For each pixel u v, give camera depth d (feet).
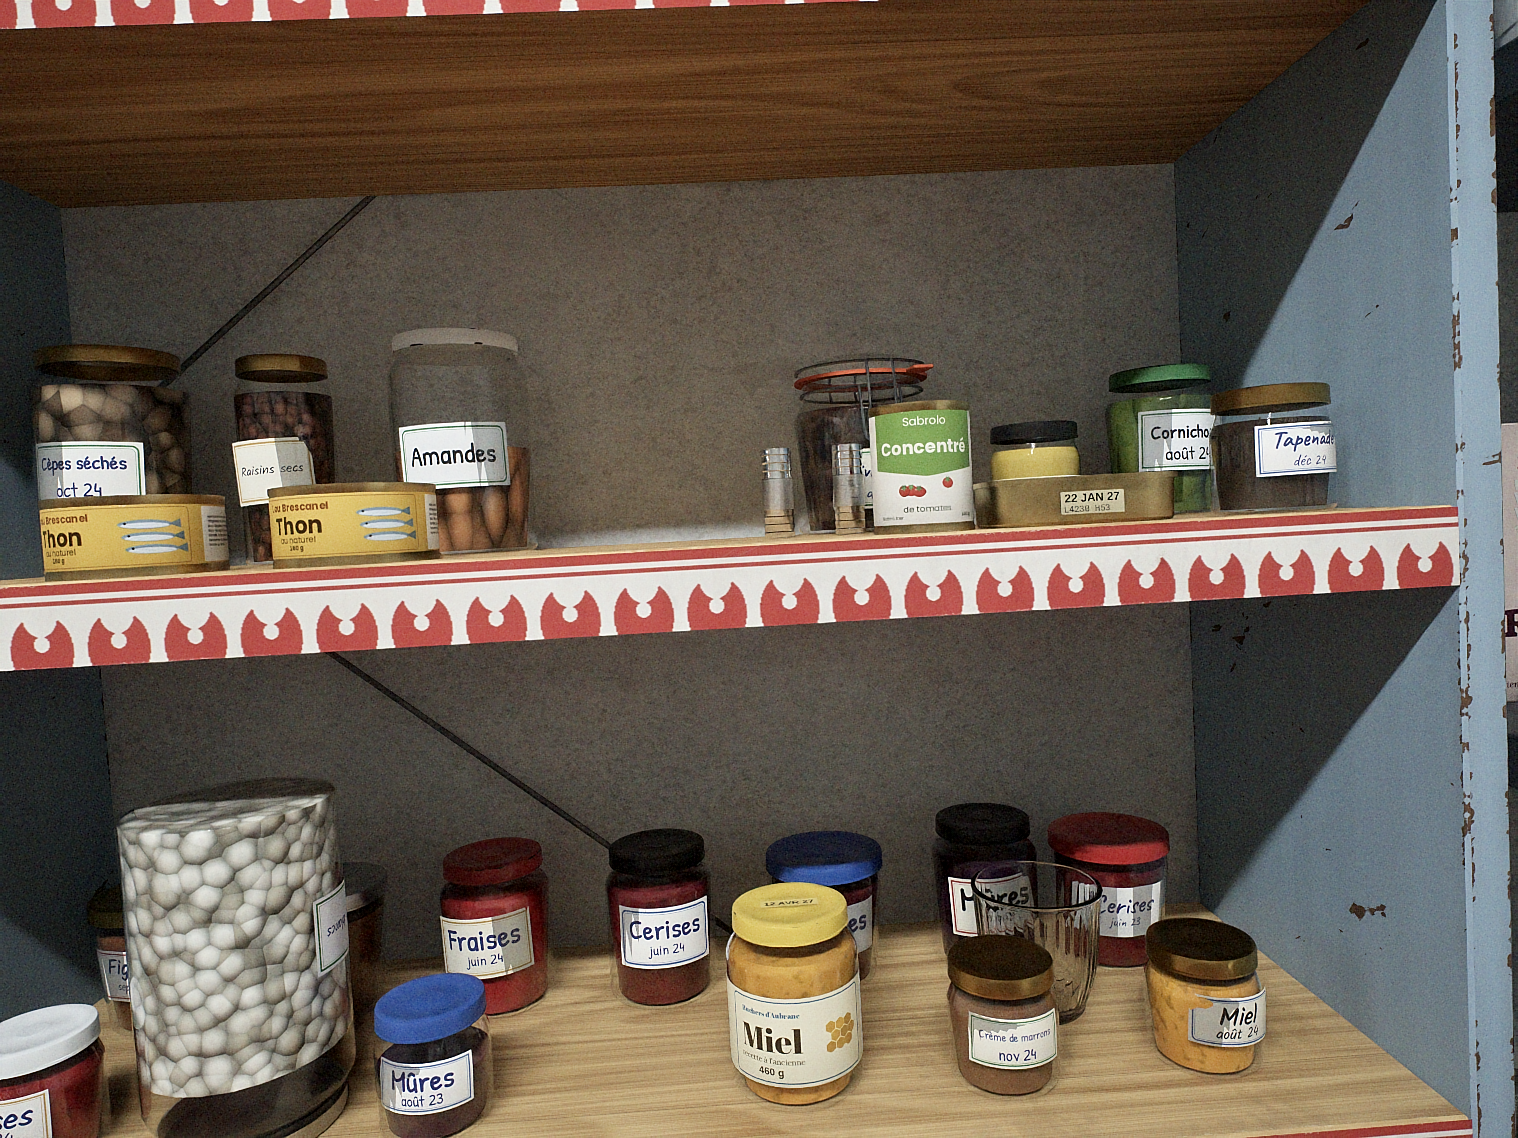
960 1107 1.726
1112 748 2.582
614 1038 2.026
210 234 2.426
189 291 2.430
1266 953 2.244
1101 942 2.207
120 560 1.581
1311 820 2.035
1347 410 1.842
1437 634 1.639
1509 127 1.914
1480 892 1.602
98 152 2.048
